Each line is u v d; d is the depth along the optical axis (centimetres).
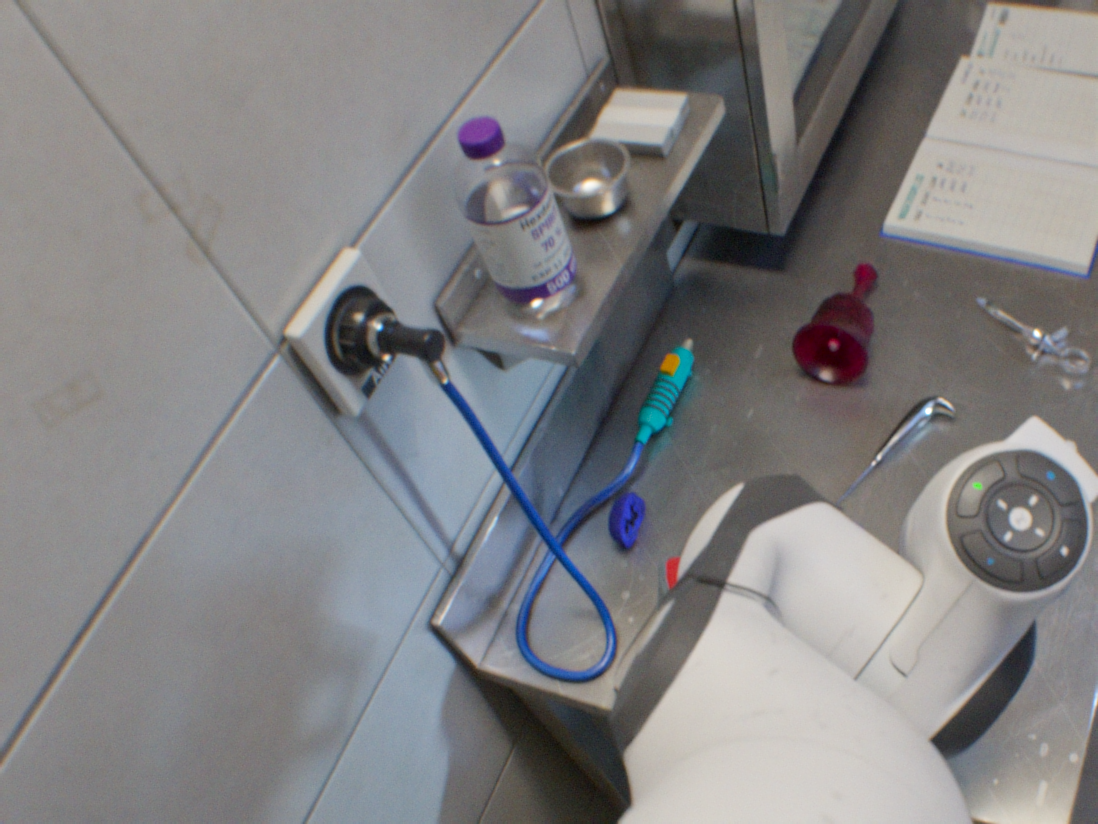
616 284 85.0
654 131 91.5
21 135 46.4
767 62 97.5
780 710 30.4
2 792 54.0
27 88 46.0
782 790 25.1
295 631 75.4
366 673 85.4
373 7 66.3
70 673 56.8
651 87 102.9
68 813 58.7
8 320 48.2
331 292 67.8
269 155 61.5
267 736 75.0
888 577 50.9
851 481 107.2
